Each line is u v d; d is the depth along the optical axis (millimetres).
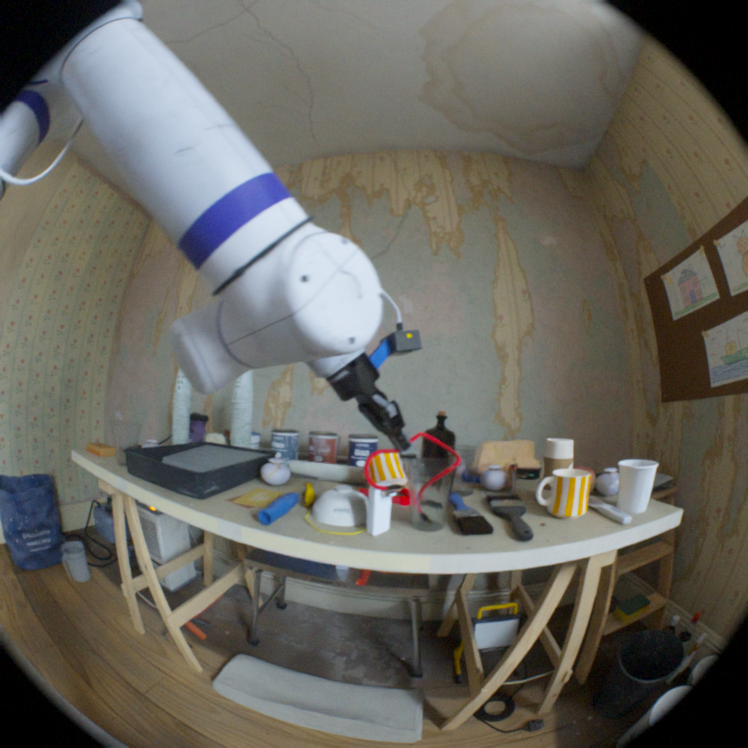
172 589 848
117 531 541
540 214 1080
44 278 786
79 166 719
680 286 559
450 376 1075
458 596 807
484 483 639
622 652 258
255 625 705
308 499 510
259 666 556
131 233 1443
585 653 383
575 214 1042
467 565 322
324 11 346
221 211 139
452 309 1105
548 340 1016
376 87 822
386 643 781
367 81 785
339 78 764
